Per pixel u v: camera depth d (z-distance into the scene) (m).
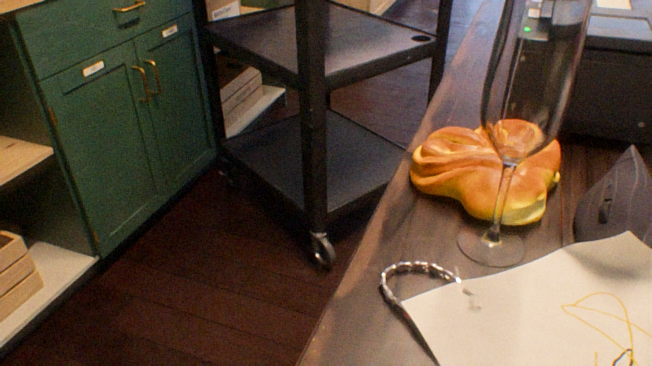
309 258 1.758
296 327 1.510
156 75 1.622
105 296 1.617
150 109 1.686
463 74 0.757
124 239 1.696
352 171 1.861
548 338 0.357
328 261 1.668
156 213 1.946
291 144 2.029
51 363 1.413
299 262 1.742
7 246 1.361
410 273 0.412
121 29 1.494
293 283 1.659
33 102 1.305
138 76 1.601
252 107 2.505
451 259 0.425
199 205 2.016
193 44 1.842
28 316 1.415
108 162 1.563
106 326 1.518
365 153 1.966
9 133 1.416
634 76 0.519
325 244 1.651
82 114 1.430
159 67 1.696
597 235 0.413
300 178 1.825
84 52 1.384
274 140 2.057
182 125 1.883
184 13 1.752
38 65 1.260
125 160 1.633
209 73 1.834
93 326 1.519
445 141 0.505
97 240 1.573
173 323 1.526
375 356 0.346
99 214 1.563
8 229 1.713
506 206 0.442
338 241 1.831
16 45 1.217
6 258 1.365
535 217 0.454
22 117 1.355
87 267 1.589
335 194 1.741
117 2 1.459
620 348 0.350
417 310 0.367
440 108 0.663
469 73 0.760
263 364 1.405
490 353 0.345
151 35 1.619
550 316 0.373
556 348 0.350
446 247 0.438
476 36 0.901
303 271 1.705
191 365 1.404
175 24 1.718
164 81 1.735
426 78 3.069
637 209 0.398
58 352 1.443
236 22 1.808
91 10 1.378
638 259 0.400
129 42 1.534
